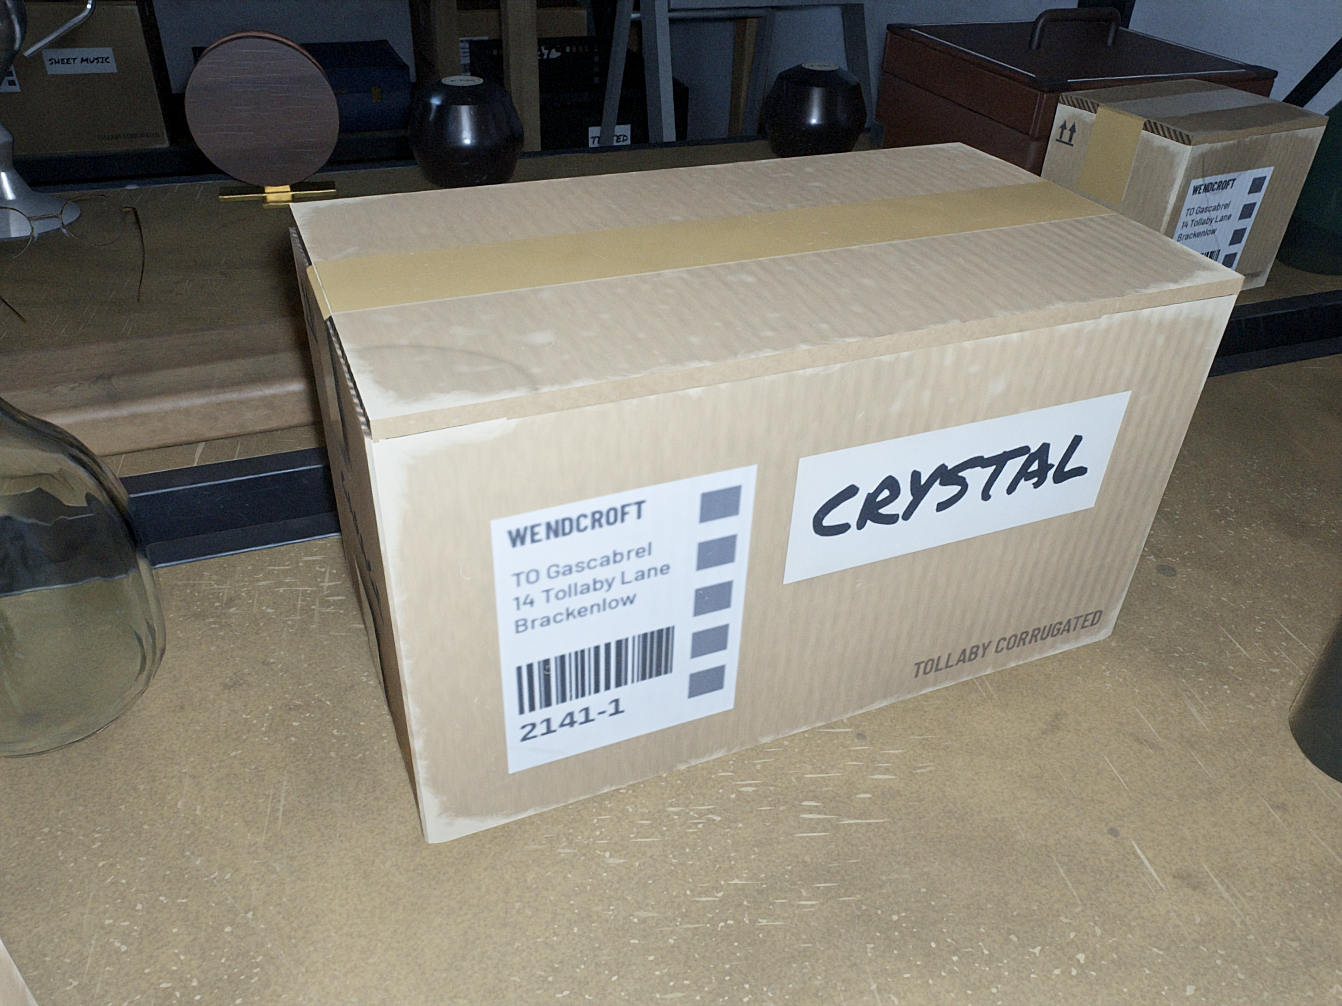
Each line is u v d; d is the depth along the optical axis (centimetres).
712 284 40.1
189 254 91.1
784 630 44.0
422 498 33.3
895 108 121.2
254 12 322.8
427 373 33.5
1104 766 47.3
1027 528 46.9
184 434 65.2
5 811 43.0
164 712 47.7
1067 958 39.5
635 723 43.4
